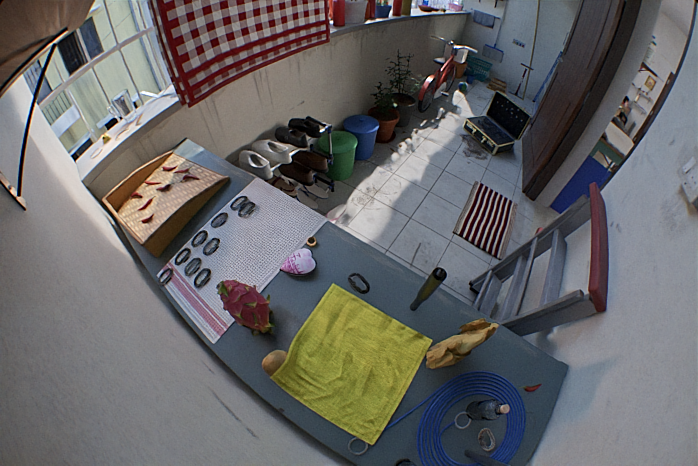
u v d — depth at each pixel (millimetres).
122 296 317
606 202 572
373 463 349
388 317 494
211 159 737
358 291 517
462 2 2370
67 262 201
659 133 295
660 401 122
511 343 459
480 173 1923
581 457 212
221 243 573
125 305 302
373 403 408
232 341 462
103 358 154
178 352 348
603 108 927
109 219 618
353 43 1349
